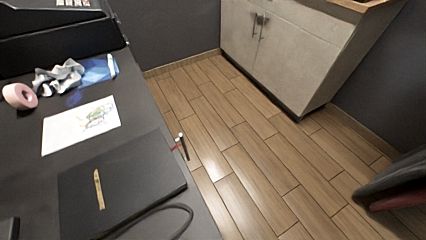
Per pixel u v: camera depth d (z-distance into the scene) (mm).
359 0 699
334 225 937
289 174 1114
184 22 1540
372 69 1056
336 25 812
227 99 1542
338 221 948
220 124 1372
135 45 1473
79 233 270
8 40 491
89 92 506
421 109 936
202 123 1383
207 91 1610
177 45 1662
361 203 1001
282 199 1023
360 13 717
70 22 538
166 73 1790
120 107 466
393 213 966
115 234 283
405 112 1001
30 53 534
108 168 335
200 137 1301
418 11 807
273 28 1144
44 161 373
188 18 1532
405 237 898
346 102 1278
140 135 409
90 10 541
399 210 974
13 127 432
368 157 1174
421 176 658
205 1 1501
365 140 1255
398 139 1086
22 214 310
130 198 300
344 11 762
